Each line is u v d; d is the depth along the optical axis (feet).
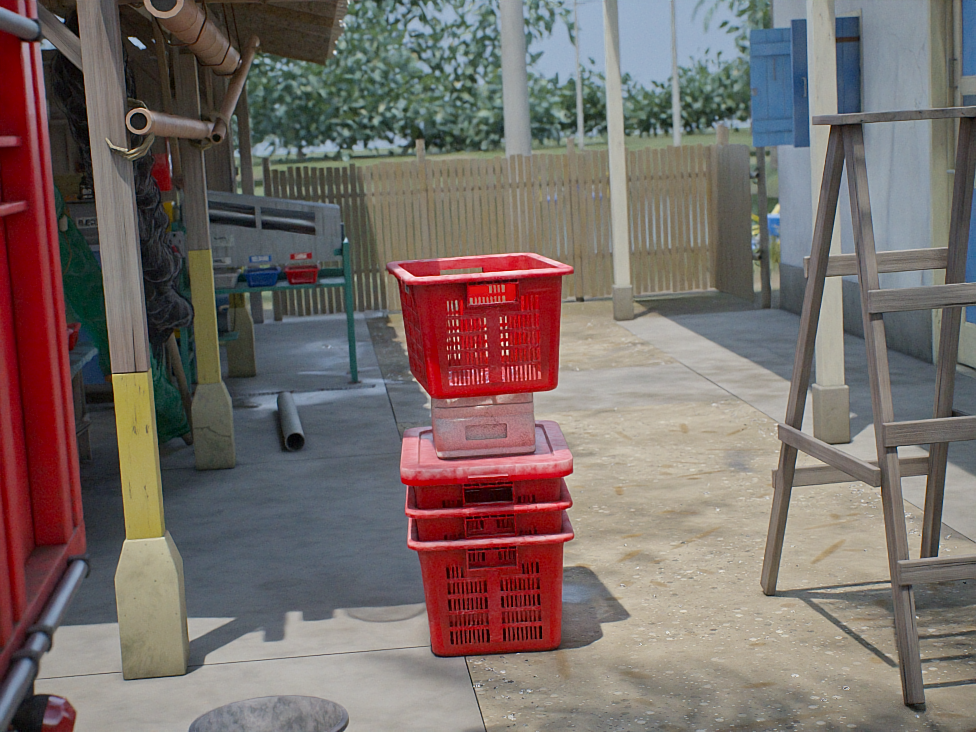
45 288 7.625
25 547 7.524
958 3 27.953
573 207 41.921
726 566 16.878
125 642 14.279
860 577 16.230
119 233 13.942
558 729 12.607
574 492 20.622
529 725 12.723
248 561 18.135
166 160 22.487
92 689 14.152
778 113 34.840
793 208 37.101
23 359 7.636
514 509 14.073
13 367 7.526
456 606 14.350
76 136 17.968
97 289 21.192
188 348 31.631
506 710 13.076
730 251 40.628
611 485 20.903
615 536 18.335
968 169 14.085
